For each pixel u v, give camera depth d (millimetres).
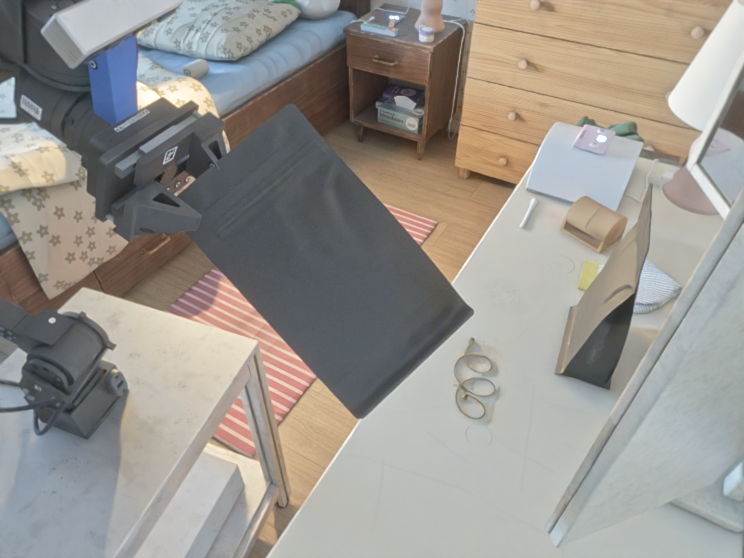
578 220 925
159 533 1064
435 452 653
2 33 369
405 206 2275
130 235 419
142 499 736
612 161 984
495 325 801
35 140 1527
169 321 969
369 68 2321
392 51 2217
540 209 1010
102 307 993
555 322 806
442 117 2514
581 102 1929
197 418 827
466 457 648
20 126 1595
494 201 2305
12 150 1486
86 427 792
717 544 578
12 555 683
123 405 843
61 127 411
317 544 575
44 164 1454
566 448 658
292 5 2382
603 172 980
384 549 572
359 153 2580
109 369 811
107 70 363
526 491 619
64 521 714
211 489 1129
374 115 2588
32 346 707
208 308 1836
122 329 955
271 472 1212
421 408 697
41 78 384
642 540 581
